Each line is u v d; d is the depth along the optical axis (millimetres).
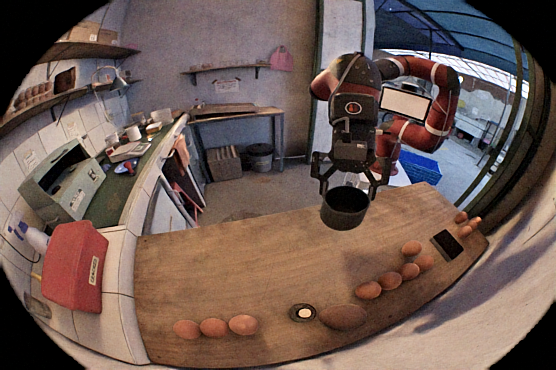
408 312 226
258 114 1342
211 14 610
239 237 387
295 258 348
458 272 277
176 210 745
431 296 244
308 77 1440
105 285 201
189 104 1335
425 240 371
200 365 131
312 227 416
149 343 144
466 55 1097
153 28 519
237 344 188
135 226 376
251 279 306
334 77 244
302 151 2194
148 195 504
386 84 5017
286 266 333
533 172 288
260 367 155
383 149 849
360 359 116
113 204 392
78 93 330
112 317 145
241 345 187
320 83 304
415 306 234
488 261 219
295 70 1349
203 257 338
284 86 1471
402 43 2072
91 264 197
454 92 313
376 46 2932
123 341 106
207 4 474
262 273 318
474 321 64
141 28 449
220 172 1695
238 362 153
